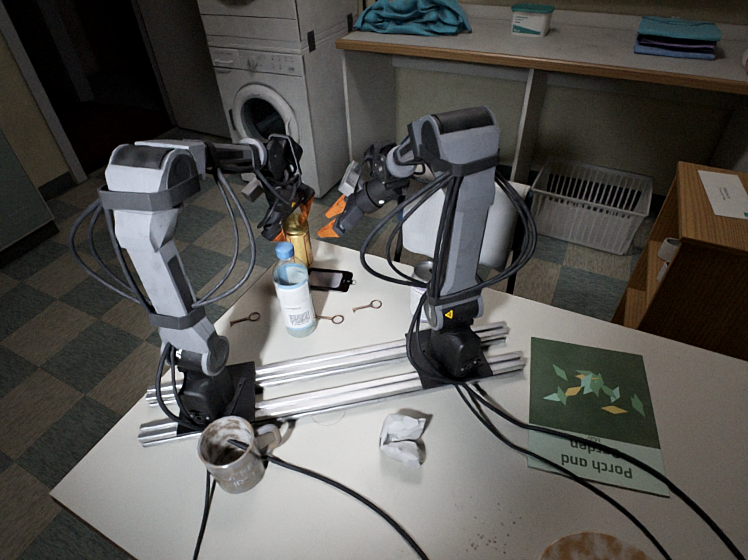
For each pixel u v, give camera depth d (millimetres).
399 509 652
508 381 810
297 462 713
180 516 655
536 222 2429
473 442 725
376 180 898
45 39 3924
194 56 3072
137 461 723
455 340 736
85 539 1316
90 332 1960
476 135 545
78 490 689
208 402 688
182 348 655
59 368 1814
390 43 1960
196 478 698
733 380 786
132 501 674
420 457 692
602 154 2418
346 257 1096
